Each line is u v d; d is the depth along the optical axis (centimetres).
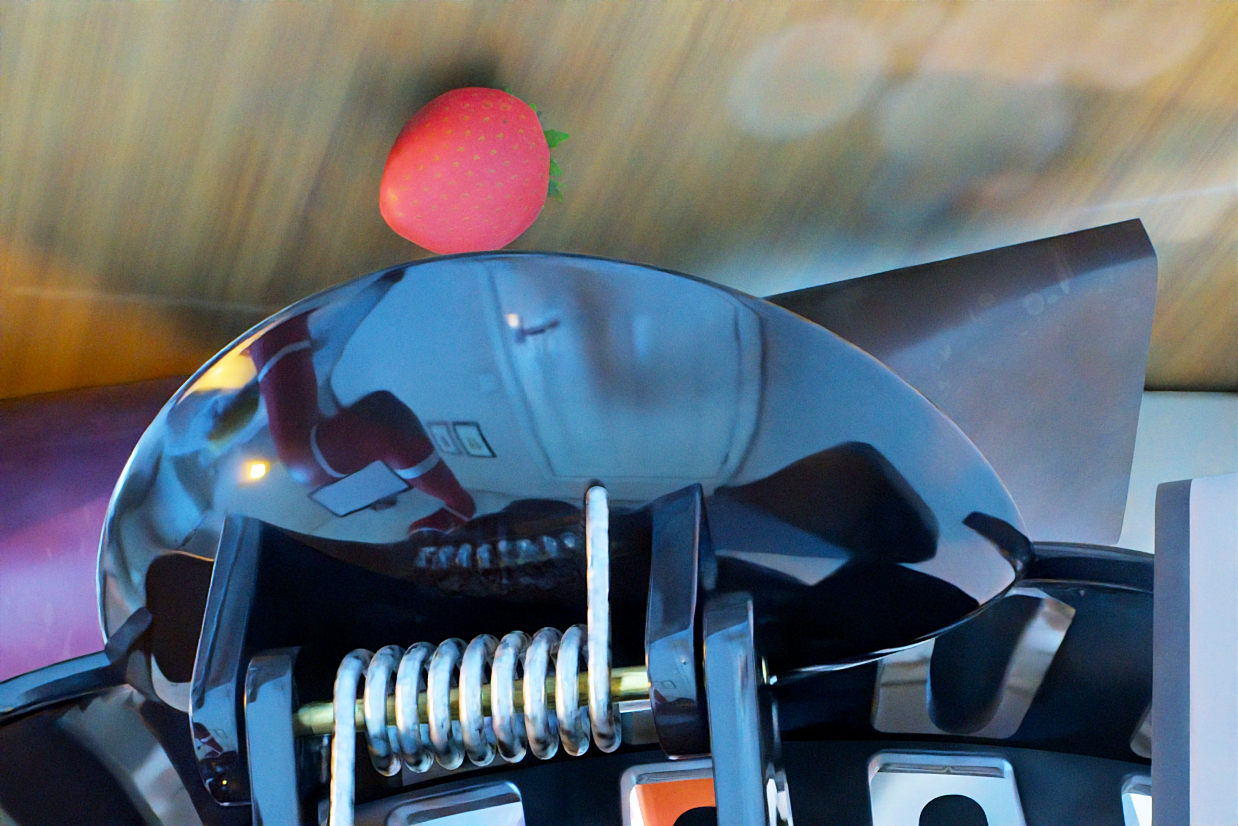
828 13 38.5
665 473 13.1
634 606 13.5
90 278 40.1
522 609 13.4
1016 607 15.2
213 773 12.8
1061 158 43.2
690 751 12.7
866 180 42.5
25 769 15.9
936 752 16.9
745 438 13.2
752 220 42.8
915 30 39.3
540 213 41.3
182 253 40.1
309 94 37.5
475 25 37.0
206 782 12.9
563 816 17.0
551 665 13.8
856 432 13.4
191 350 42.5
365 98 37.9
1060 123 42.3
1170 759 11.2
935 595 14.1
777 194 42.3
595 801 17.0
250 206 39.5
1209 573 11.9
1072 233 41.1
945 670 16.1
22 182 37.8
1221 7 40.5
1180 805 11.0
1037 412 42.3
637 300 13.0
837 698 16.5
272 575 13.5
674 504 13.1
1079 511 45.4
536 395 13.0
